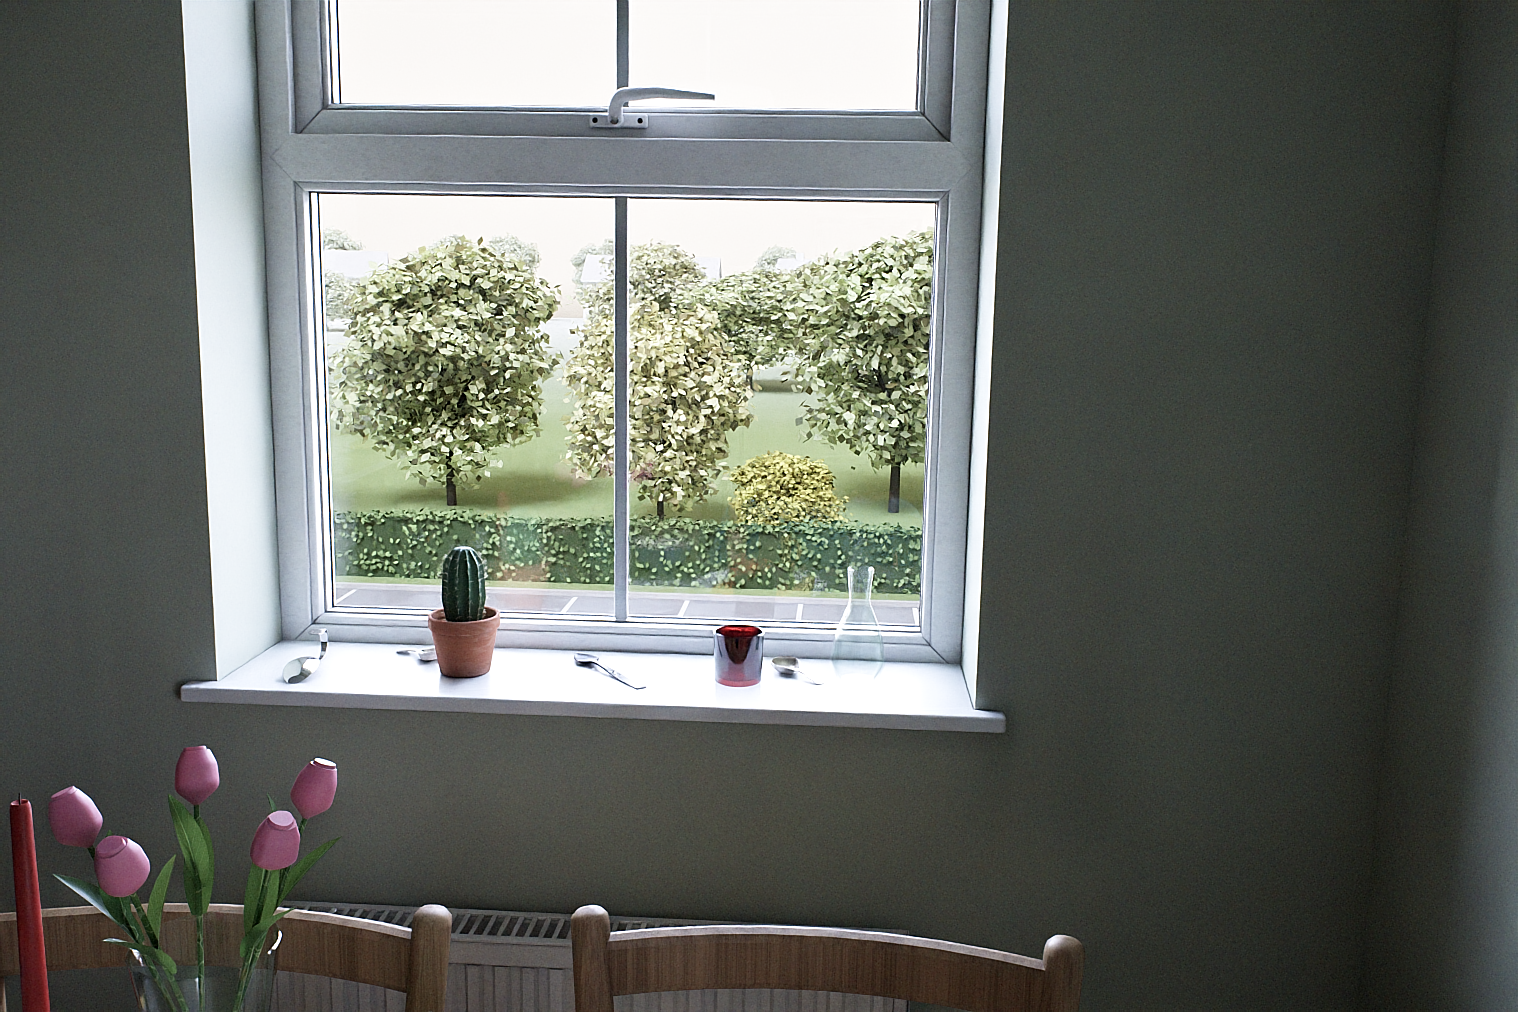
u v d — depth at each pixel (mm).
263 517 1784
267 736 1673
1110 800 1618
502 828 1674
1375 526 1544
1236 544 1557
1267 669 1579
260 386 1763
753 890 1667
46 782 1702
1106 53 1475
